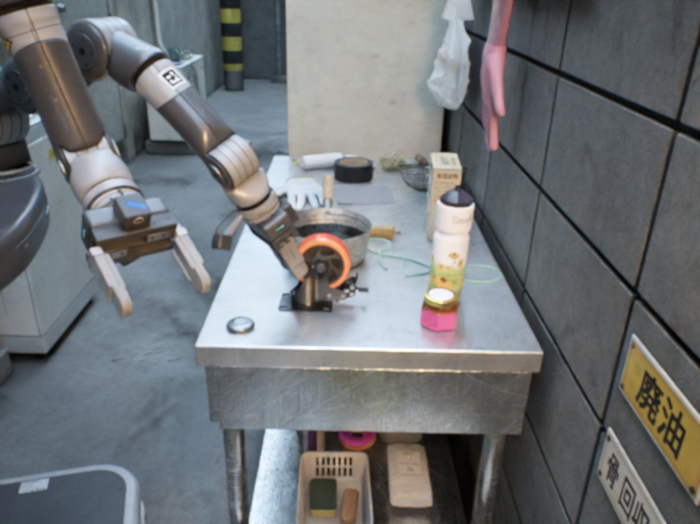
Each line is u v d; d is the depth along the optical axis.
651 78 0.703
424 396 1.019
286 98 7.419
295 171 1.860
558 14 1.019
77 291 2.528
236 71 7.699
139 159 4.845
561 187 0.987
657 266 0.680
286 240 0.987
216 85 7.877
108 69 0.927
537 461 1.076
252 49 8.587
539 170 1.101
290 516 1.459
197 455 1.876
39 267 2.207
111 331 2.513
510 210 1.287
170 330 2.530
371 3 1.897
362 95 2.016
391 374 1.001
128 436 1.946
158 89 0.907
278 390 1.015
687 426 0.608
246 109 6.754
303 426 1.047
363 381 1.007
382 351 0.978
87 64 0.924
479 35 1.684
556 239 1.005
